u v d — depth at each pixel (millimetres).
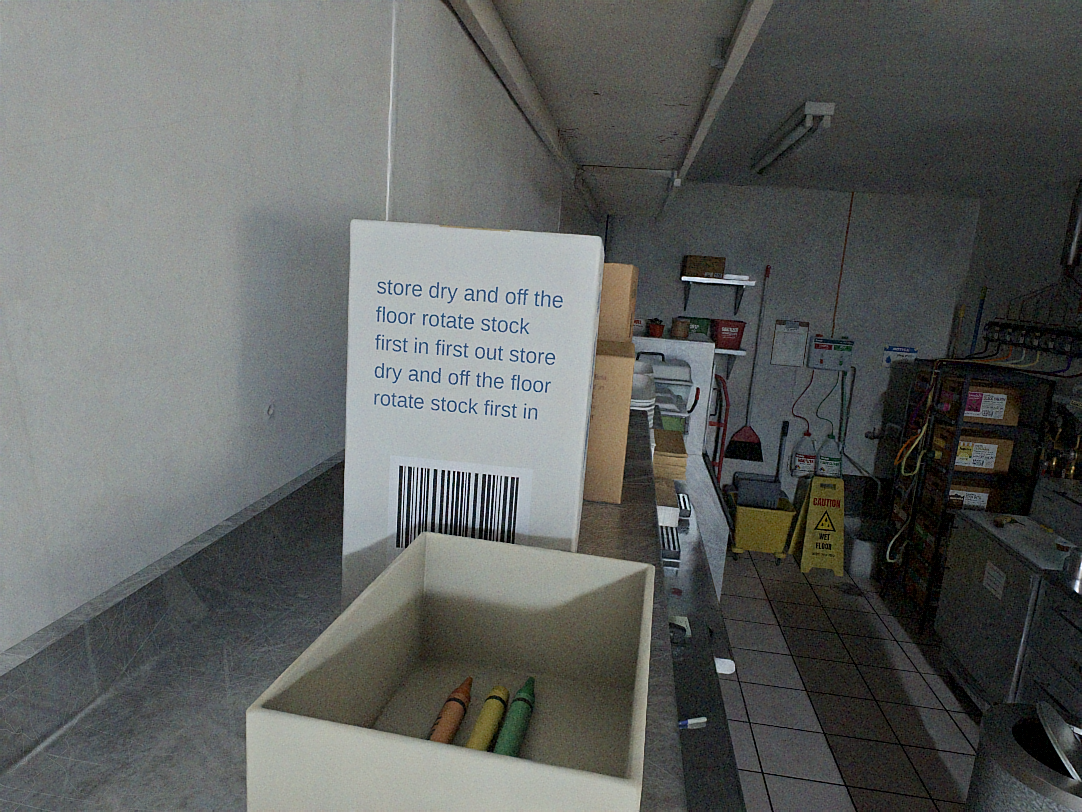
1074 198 3437
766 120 2849
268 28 357
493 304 304
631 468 645
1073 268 3472
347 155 467
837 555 4593
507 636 299
